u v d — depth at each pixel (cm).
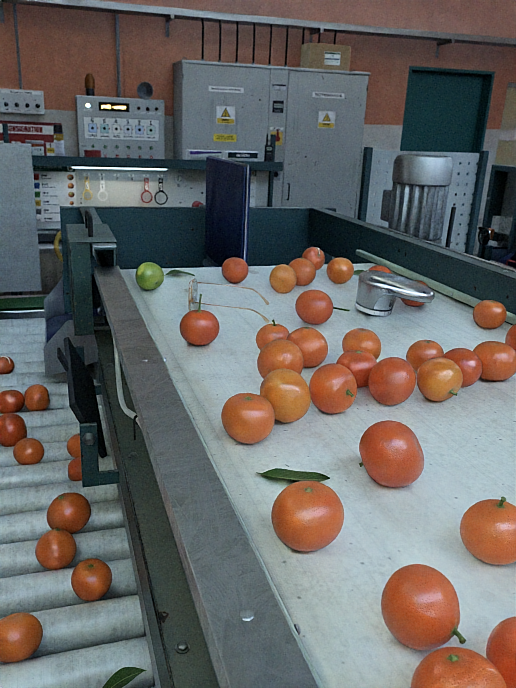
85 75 536.0
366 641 41.7
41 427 129.2
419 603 39.1
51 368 148.4
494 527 47.6
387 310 113.5
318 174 580.5
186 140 537.5
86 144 534.7
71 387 95.8
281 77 543.5
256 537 51.6
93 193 418.8
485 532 47.8
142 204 430.1
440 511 56.2
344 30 565.0
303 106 556.8
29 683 72.1
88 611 81.8
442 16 607.7
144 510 78.0
